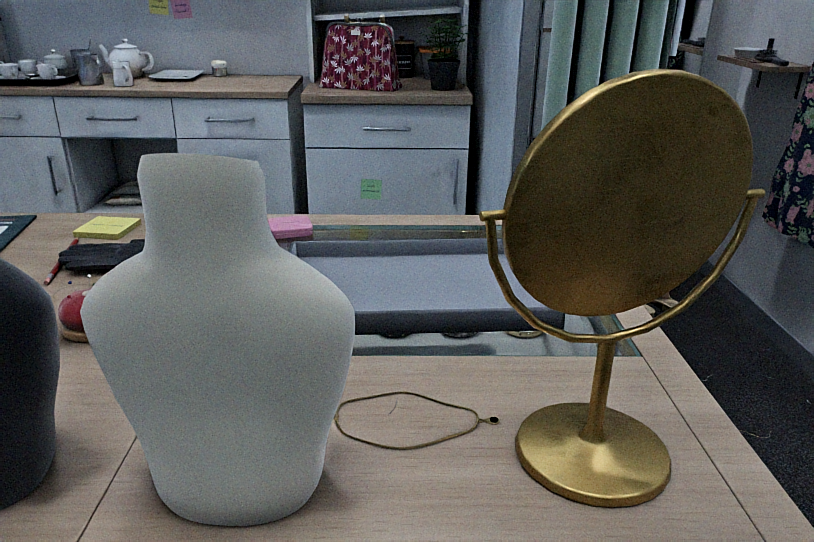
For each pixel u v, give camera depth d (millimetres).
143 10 2749
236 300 443
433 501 549
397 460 595
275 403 480
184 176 413
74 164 2596
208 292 441
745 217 541
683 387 705
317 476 541
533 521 530
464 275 947
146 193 426
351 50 2400
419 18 2759
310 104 2384
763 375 2396
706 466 592
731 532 523
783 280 2560
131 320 456
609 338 554
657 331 816
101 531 518
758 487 569
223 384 470
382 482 569
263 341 455
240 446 492
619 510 542
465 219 1185
